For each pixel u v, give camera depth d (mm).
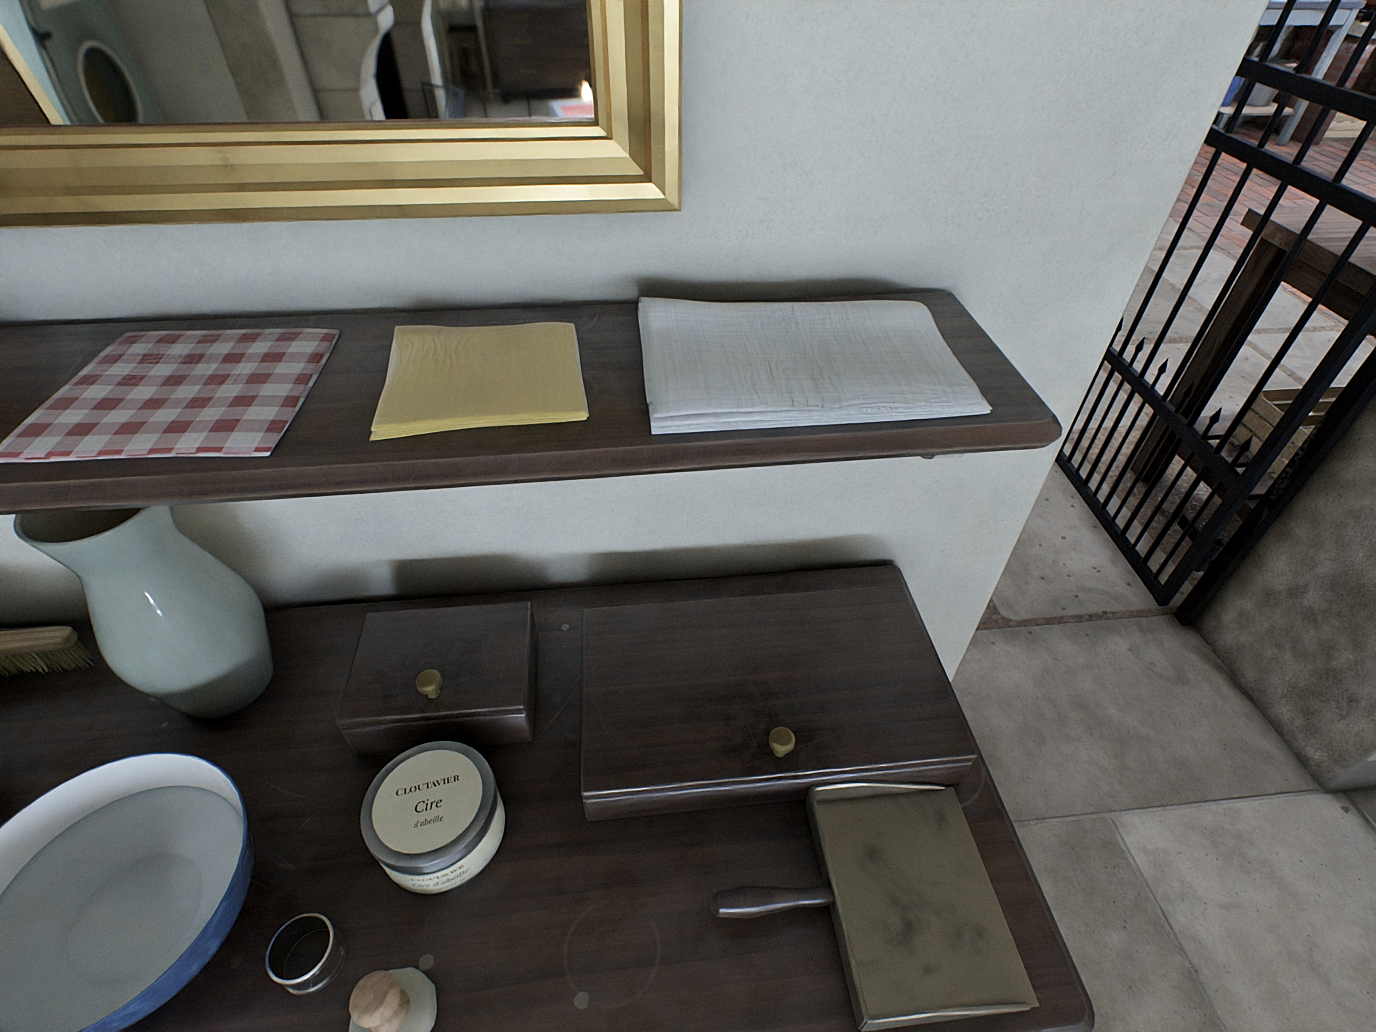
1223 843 1469
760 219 569
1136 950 1322
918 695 663
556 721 696
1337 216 1785
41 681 722
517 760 666
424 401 472
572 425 466
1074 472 2242
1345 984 1286
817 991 534
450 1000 526
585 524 775
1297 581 1586
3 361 514
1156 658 1808
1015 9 489
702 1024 518
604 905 575
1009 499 820
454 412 463
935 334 546
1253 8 504
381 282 570
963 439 471
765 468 748
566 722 696
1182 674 1774
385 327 558
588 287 592
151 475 423
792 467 751
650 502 763
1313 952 1324
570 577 830
